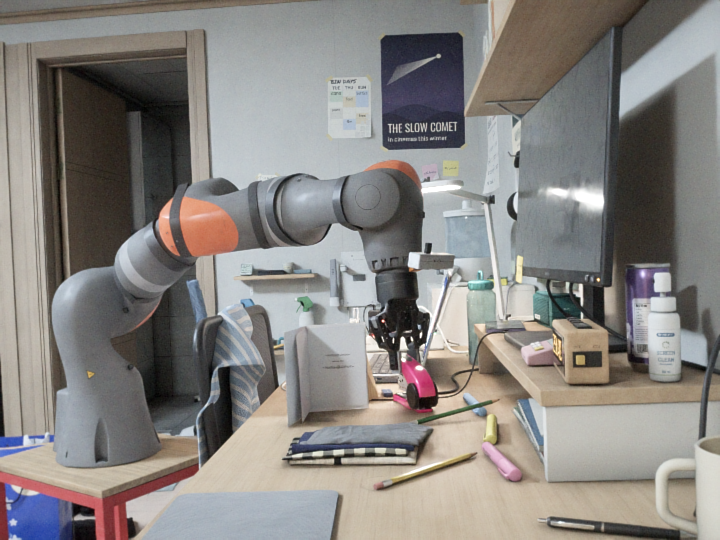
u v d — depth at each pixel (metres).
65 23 3.388
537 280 1.863
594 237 0.849
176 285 5.056
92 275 1.540
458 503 0.703
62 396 1.630
